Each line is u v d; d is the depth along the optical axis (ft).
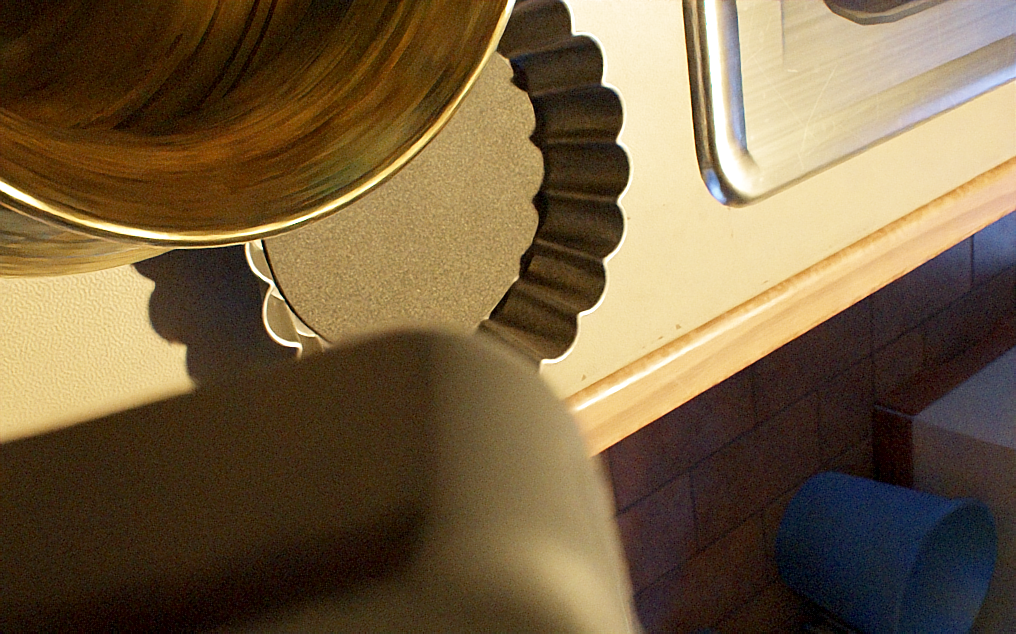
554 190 0.968
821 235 1.227
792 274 1.211
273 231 0.450
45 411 0.754
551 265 0.975
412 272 0.904
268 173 0.466
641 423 1.116
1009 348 7.291
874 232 1.299
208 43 0.707
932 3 1.253
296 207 0.458
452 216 0.916
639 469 5.752
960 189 1.384
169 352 0.799
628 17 0.992
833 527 6.332
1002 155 1.417
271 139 0.481
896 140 1.273
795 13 1.113
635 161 1.034
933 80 1.273
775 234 1.179
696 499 6.083
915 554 5.929
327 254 0.853
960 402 6.845
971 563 6.571
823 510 6.431
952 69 1.292
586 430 1.068
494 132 0.923
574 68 0.916
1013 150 1.430
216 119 0.503
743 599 6.539
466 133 0.907
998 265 7.490
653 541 5.939
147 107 0.696
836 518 6.350
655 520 5.913
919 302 7.003
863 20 1.189
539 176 0.962
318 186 0.467
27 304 0.732
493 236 0.946
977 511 6.351
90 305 0.757
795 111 1.144
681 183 1.077
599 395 1.071
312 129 0.485
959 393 6.936
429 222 0.903
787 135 1.143
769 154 1.128
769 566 6.627
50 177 0.406
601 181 0.957
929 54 1.263
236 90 0.530
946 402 6.866
